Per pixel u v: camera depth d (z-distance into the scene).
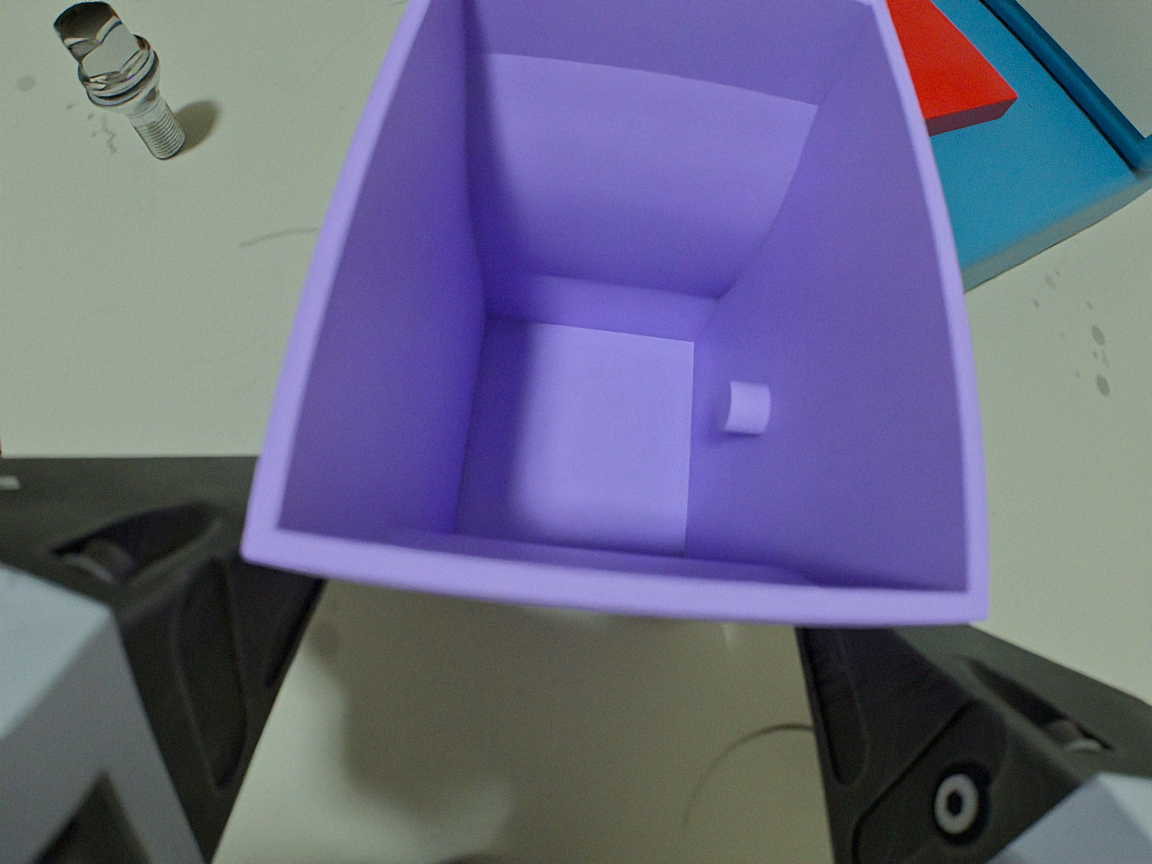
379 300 0.065
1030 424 0.176
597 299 0.152
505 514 0.152
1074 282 0.196
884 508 0.063
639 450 0.160
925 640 0.066
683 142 0.098
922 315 0.059
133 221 0.172
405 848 0.130
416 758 0.137
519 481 0.155
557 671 0.146
